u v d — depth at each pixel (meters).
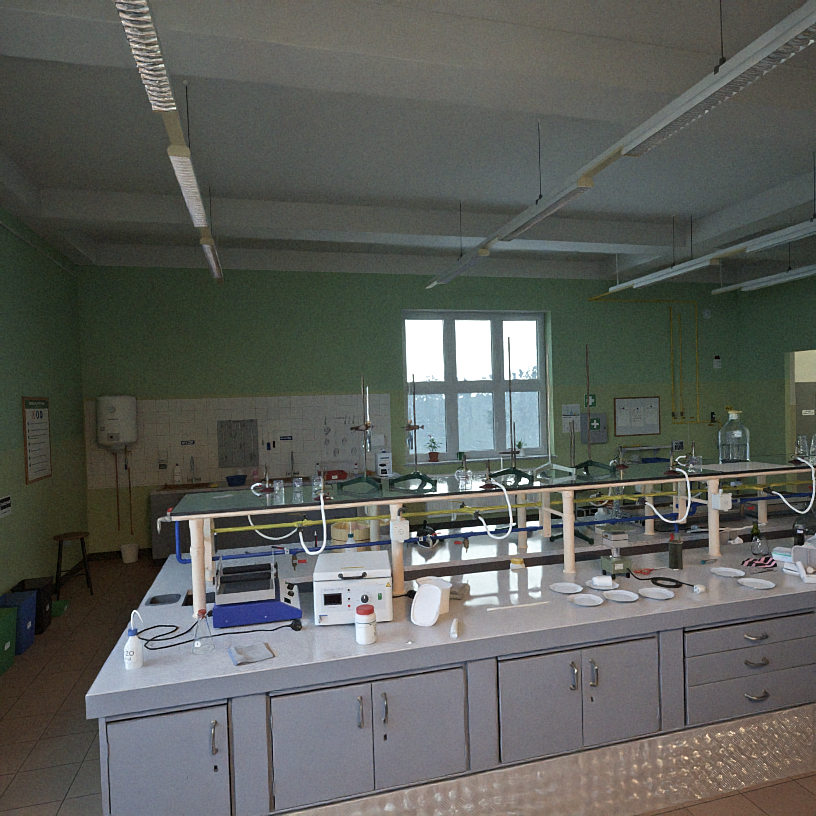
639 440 8.984
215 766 2.055
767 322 8.890
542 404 8.763
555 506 8.624
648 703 2.499
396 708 2.206
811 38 2.196
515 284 8.406
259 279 7.475
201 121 4.103
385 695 2.183
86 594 5.734
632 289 8.914
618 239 6.741
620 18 3.123
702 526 4.048
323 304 7.692
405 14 2.980
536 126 4.334
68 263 6.629
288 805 2.106
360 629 2.233
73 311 6.748
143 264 7.116
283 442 7.579
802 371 9.795
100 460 7.019
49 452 5.766
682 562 3.072
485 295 8.288
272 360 7.531
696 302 9.147
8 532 4.809
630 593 2.689
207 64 2.975
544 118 4.214
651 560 3.255
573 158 4.936
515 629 2.340
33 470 5.343
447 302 8.141
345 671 2.128
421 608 2.455
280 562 3.452
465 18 3.065
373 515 3.370
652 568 3.074
